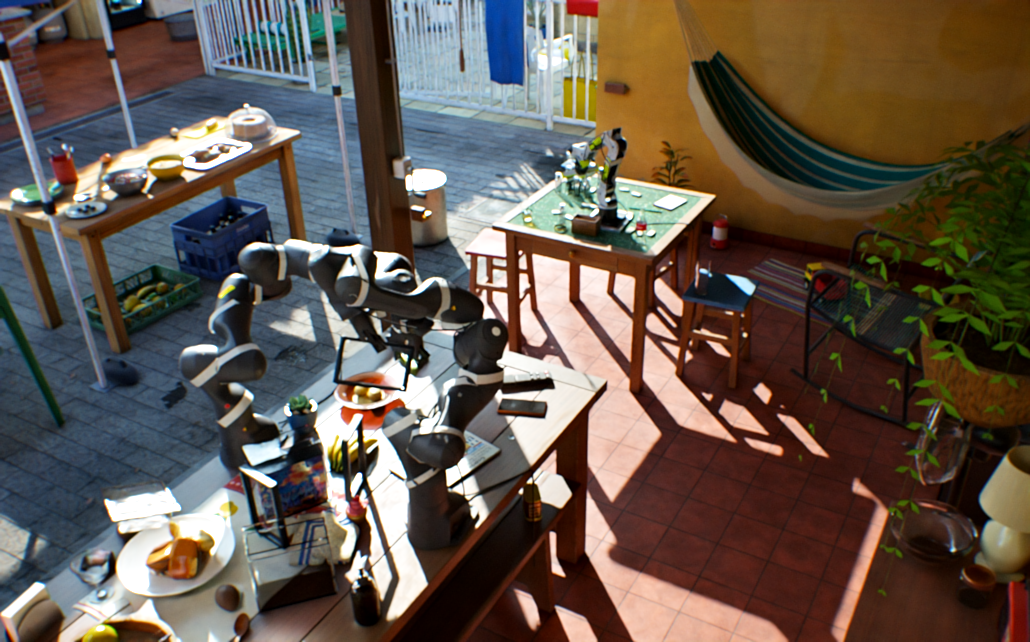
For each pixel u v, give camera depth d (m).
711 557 3.561
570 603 3.379
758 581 3.451
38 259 4.981
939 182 1.490
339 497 2.746
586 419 3.249
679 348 4.561
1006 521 2.165
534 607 3.367
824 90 5.245
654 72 5.701
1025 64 4.693
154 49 10.538
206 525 2.596
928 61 4.909
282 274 2.860
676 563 3.538
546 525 3.078
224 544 2.529
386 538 2.597
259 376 2.739
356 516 2.631
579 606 3.366
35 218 4.608
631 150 6.031
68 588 2.460
